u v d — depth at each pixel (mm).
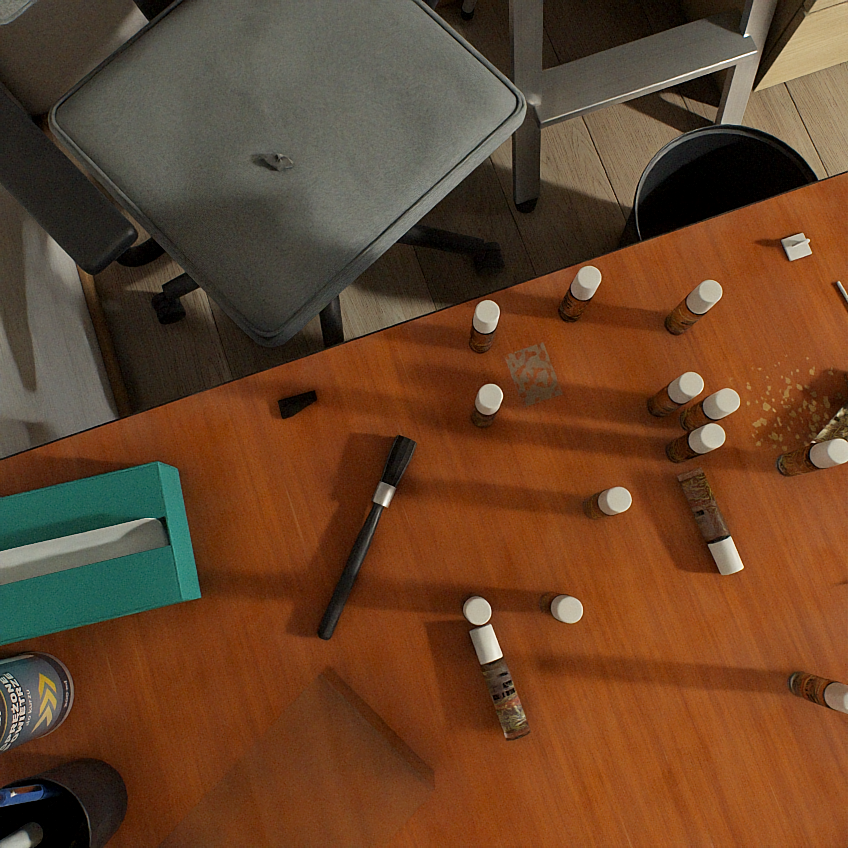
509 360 679
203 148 1014
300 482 663
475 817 617
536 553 651
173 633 643
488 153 1038
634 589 645
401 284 1466
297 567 651
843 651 635
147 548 625
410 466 664
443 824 617
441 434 668
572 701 631
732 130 1208
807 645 636
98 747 629
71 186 774
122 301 1466
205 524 658
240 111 1020
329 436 669
